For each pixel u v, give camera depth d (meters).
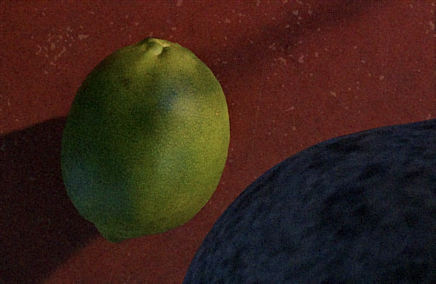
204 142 0.294
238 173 0.340
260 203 0.054
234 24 0.331
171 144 0.288
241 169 0.339
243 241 0.053
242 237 0.053
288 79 0.331
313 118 0.332
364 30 0.324
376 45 0.324
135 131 0.286
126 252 0.352
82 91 0.301
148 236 0.350
